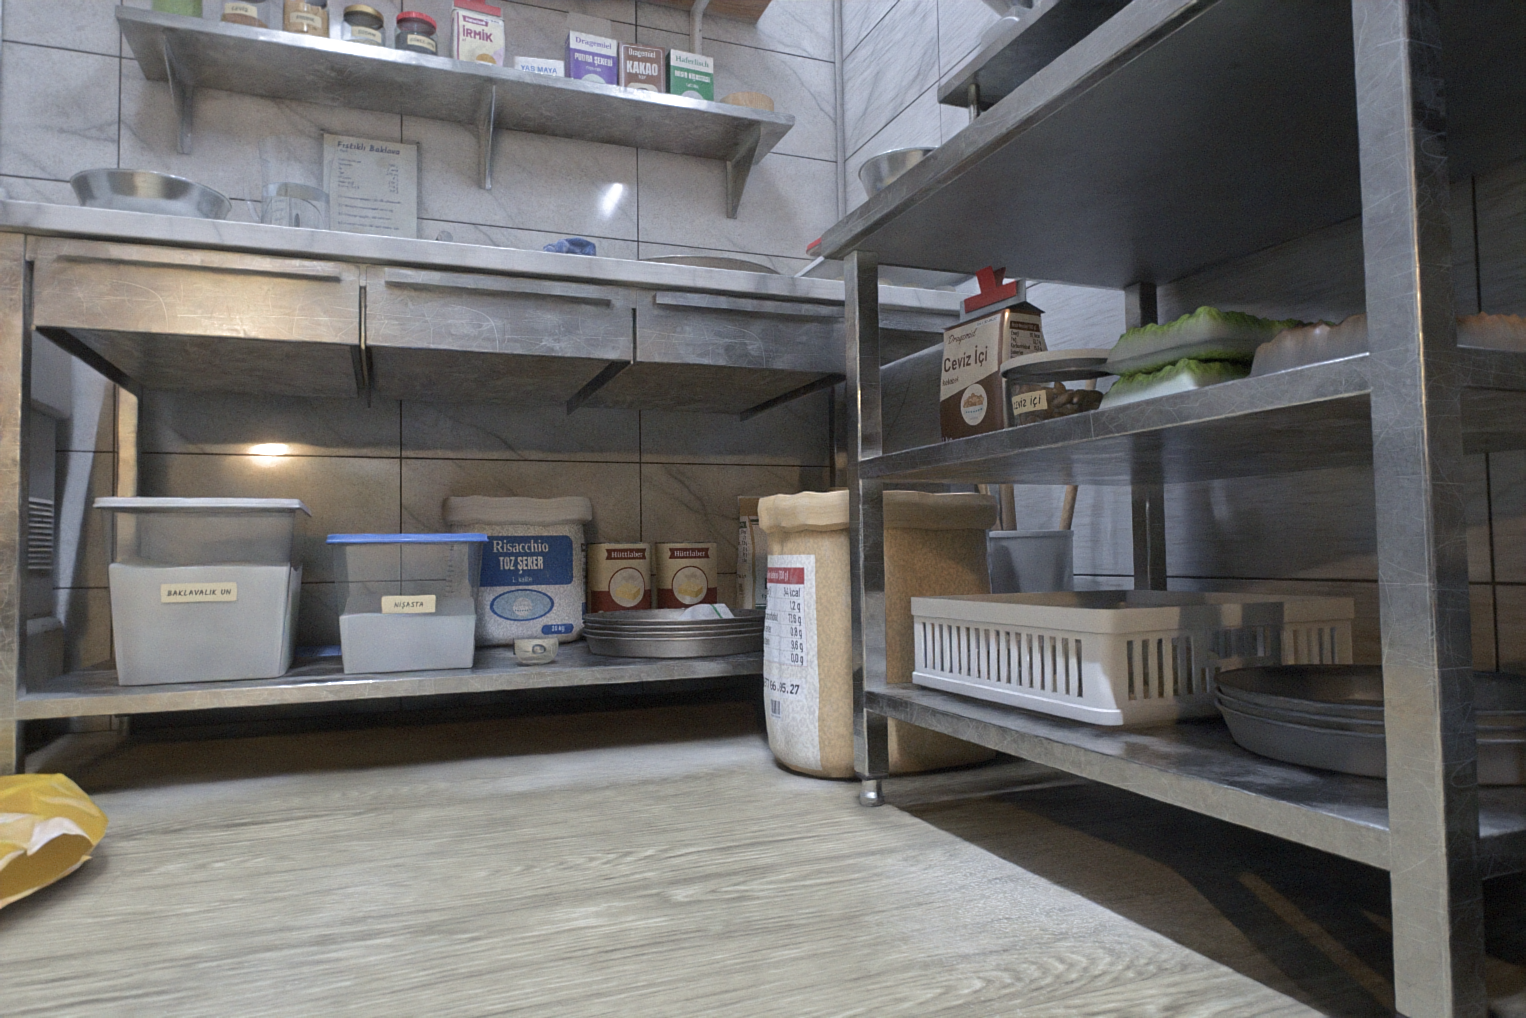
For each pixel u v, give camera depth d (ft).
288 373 6.171
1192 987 2.594
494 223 8.021
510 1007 2.544
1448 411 2.091
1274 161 3.615
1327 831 2.279
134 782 5.232
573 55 7.820
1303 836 2.339
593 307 5.653
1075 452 3.407
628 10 8.533
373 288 5.214
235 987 2.684
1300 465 4.105
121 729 6.659
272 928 3.116
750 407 7.920
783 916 3.158
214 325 4.924
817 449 9.016
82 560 6.849
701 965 2.789
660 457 8.452
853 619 4.596
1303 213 4.185
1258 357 2.796
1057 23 3.329
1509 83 3.019
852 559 4.607
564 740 6.268
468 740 6.317
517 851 3.905
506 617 6.886
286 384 6.552
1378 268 2.159
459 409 7.849
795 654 5.099
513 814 4.472
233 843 4.068
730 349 5.956
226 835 4.189
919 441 7.918
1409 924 2.090
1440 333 2.093
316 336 5.099
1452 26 2.682
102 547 6.898
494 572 6.884
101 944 2.999
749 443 8.767
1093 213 4.151
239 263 4.892
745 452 8.748
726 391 7.127
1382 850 2.152
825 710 4.976
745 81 8.917
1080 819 4.236
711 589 7.803
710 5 8.649
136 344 5.282
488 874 3.624
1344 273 4.395
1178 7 2.601
